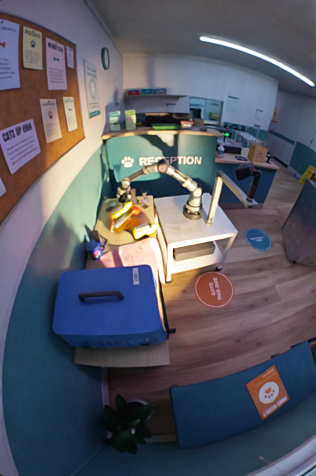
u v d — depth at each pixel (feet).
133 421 1.368
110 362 1.915
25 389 0.718
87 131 3.214
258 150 5.507
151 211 4.334
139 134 4.472
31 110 1.125
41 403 0.798
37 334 1.300
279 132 12.974
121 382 2.881
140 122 8.843
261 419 1.302
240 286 4.810
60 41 0.904
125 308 1.658
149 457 1.008
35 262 1.570
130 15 1.776
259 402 1.564
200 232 3.806
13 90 0.692
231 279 4.996
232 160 5.690
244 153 6.637
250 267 5.302
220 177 2.693
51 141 1.747
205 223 3.694
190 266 4.558
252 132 10.793
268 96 8.265
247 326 3.901
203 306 4.397
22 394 0.639
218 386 1.923
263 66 5.379
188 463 0.789
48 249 1.895
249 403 1.602
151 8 1.481
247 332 3.778
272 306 4.249
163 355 2.052
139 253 3.358
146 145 5.091
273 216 7.386
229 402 1.683
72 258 2.632
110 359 1.949
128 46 4.664
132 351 2.072
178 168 5.888
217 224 4.015
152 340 1.724
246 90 8.150
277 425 1.149
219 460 0.732
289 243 5.563
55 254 2.072
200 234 3.762
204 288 4.792
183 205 4.521
